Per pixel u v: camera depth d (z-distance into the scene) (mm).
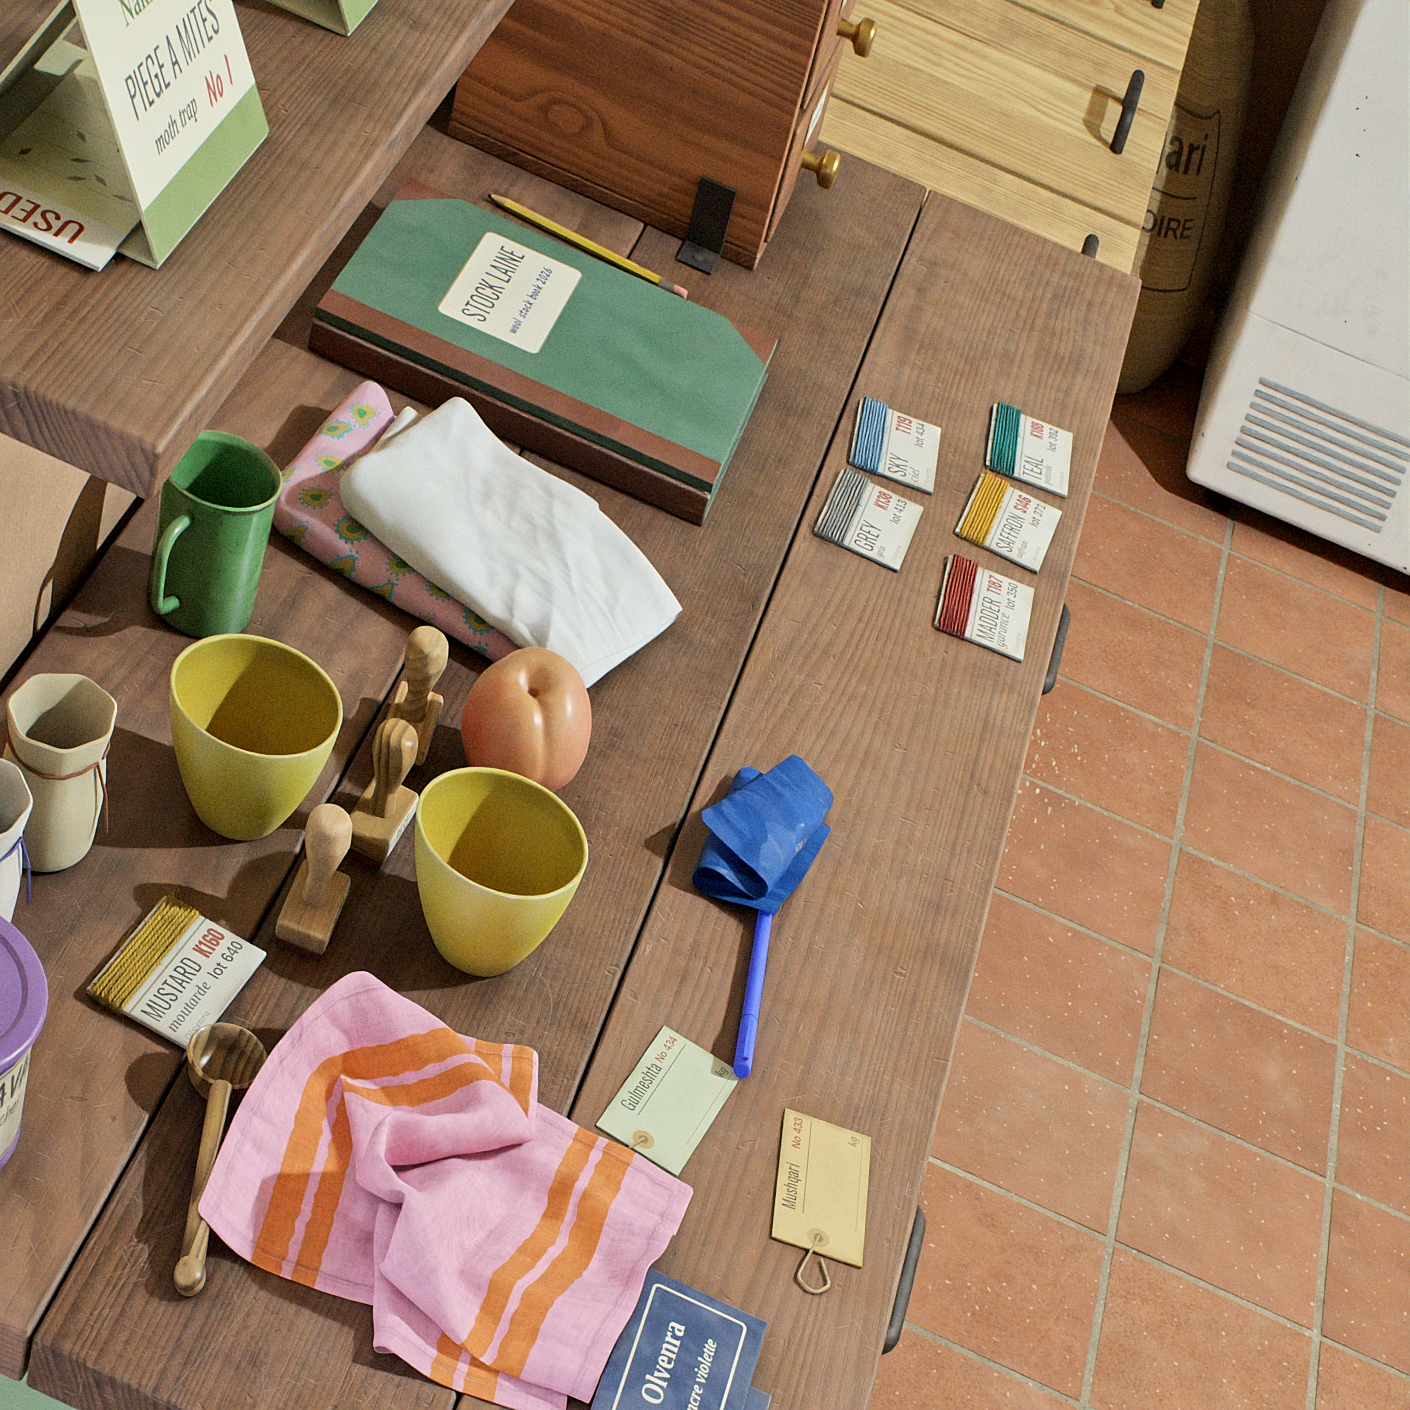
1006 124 3116
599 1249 1551
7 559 1705
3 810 1582
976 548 2164
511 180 2364
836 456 2201
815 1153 1655
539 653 1775
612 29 2306
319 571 1918
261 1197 1513
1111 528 3973
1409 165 3757
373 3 1480
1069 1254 2942
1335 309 3869
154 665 1802
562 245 2248
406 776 1794
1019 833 3423
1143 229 4089
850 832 1878
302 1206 1520
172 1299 1455
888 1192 1651
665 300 2233
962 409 2304
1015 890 3343
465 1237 1518
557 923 1736
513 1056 1636
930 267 2458
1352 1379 2927
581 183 2373
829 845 1862
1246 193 4462
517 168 2381
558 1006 1685
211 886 1675
